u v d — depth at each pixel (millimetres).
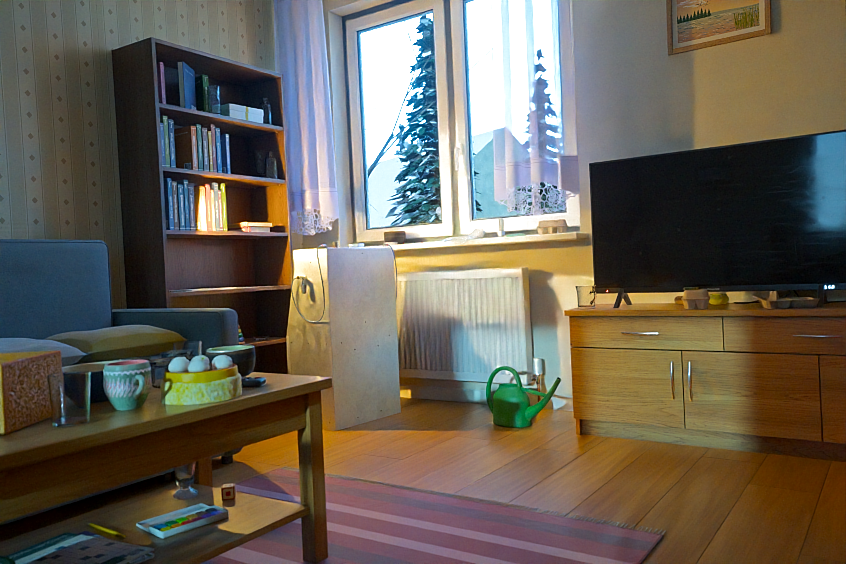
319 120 3882
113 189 3315
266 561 1771
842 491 2129
